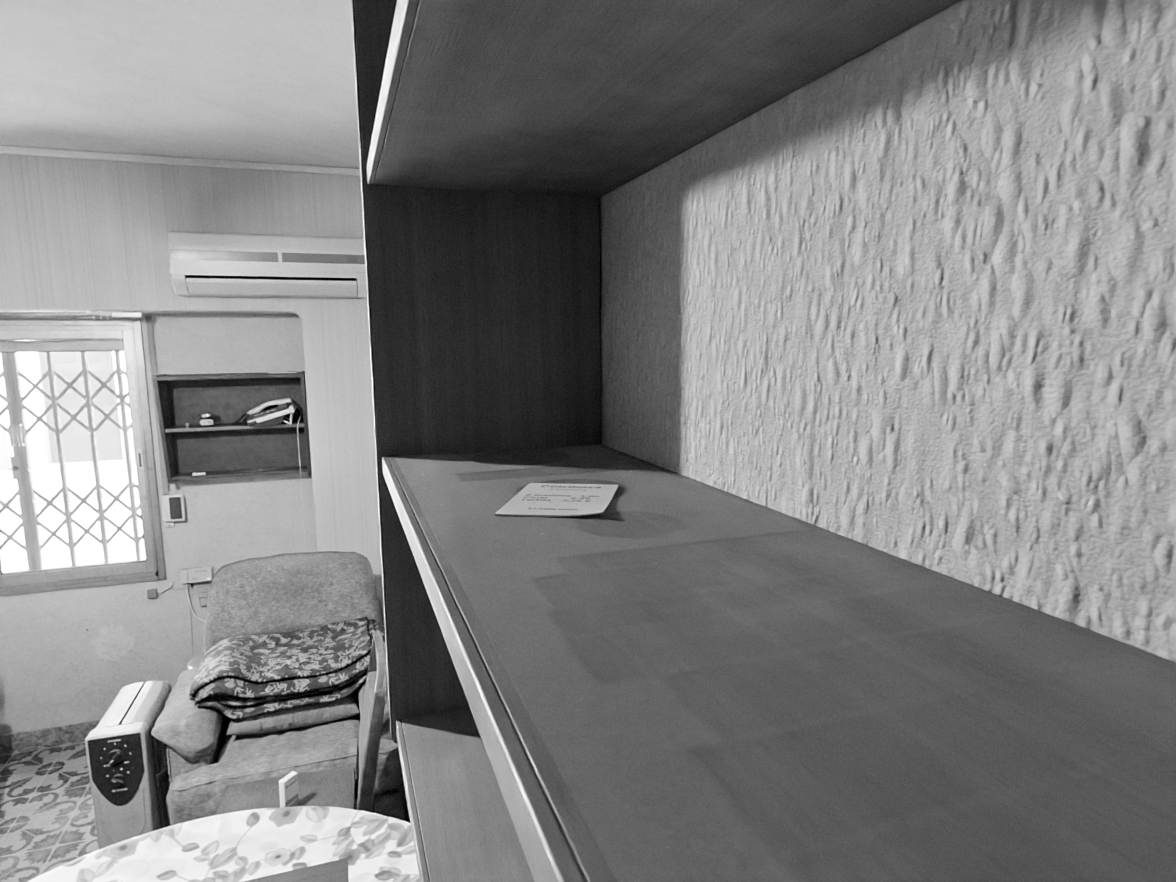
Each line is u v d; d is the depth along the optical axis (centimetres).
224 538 352.1
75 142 279.8
